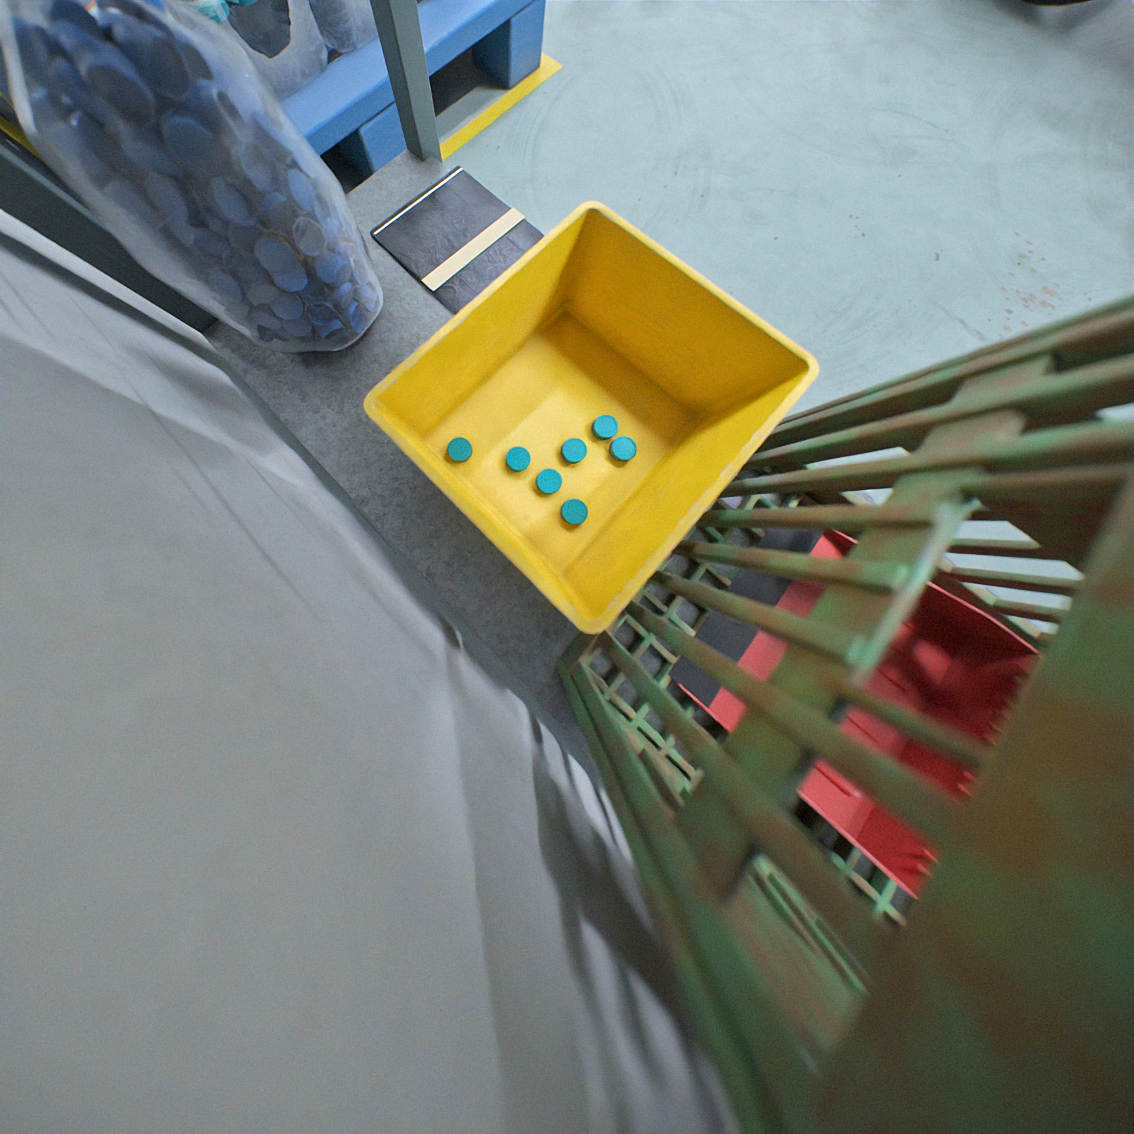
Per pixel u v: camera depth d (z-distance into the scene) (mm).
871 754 103
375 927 105
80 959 65
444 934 118
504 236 433
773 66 758
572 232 301
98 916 70
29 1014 58
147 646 117
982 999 66
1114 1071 54
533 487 363
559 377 392
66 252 339
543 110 738
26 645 93
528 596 343
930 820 86
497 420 381
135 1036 63
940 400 208
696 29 788
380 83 561
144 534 151
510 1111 96
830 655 134
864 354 597
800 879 97
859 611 139
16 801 73
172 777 95
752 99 736
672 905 117
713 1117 144
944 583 316
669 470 327
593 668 327
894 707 107
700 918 108
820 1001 142
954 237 649
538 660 329
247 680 135
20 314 205
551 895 171
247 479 263
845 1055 72
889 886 277
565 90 751
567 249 316
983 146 698
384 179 467
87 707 93
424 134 446
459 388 355
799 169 691
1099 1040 56
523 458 359
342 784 132
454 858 145
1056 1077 57
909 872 250
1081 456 118
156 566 143
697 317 296
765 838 109
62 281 283
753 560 207
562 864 196
